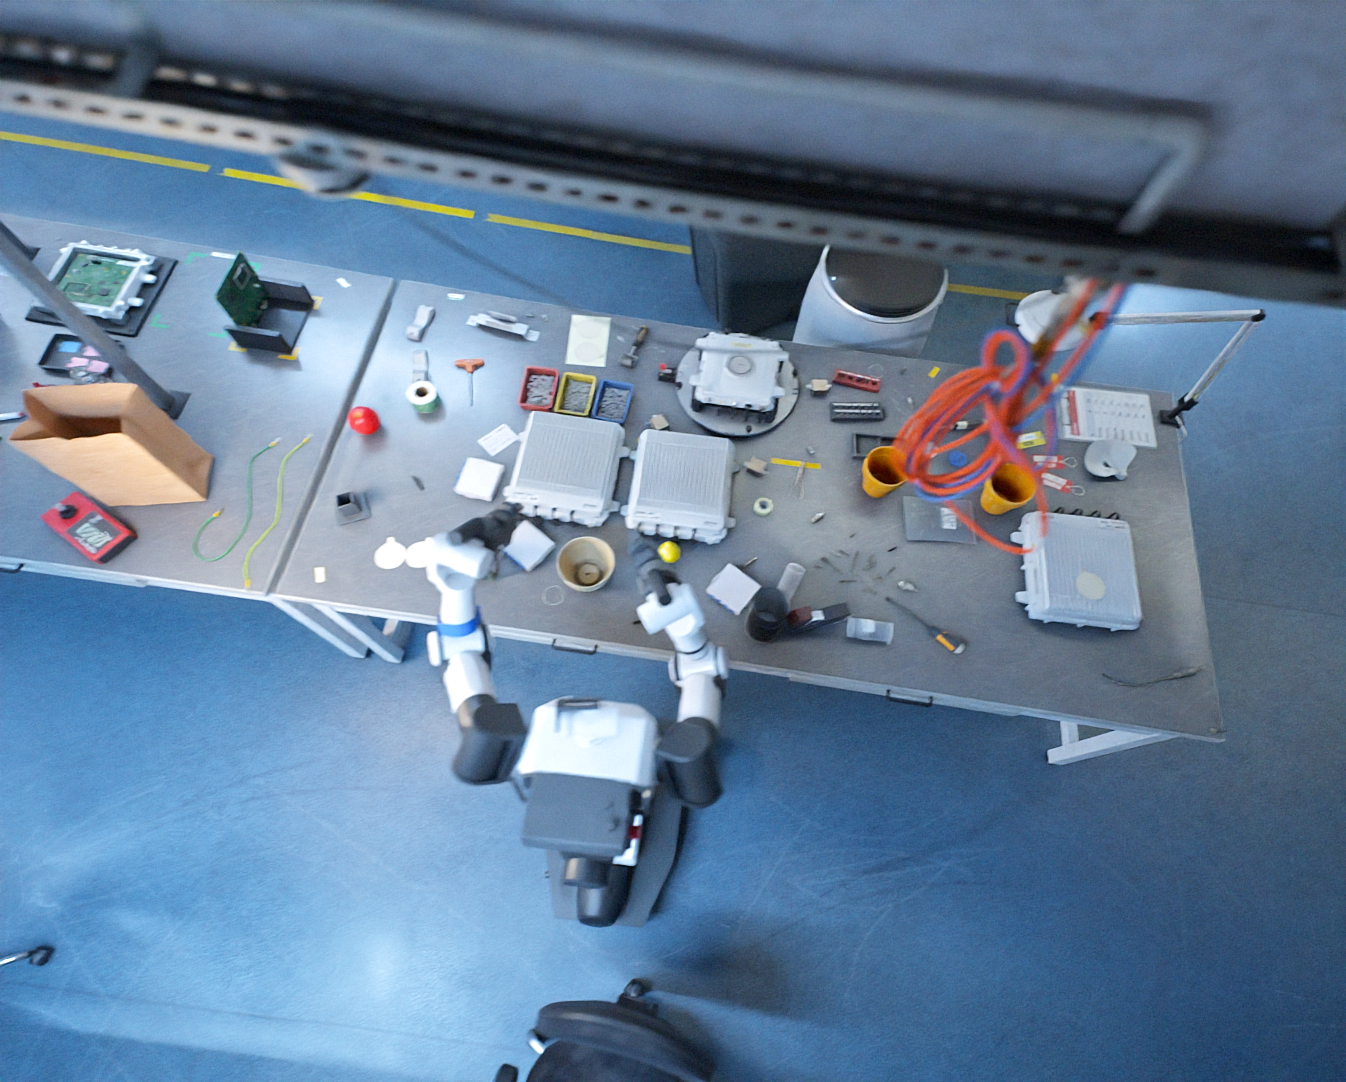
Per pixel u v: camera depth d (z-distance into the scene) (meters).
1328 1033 2.571
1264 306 3.878
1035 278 3.888
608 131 0.785
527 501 2.176
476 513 2.245
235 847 2.622
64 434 2.037
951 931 2.626
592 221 3.893
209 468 2.252
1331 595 3.233
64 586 2.963
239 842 2.628
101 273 2.474
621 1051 1.660
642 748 1.499
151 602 2.954
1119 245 0.775
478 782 1.519
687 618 1.621
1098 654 2.166
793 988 2.530
